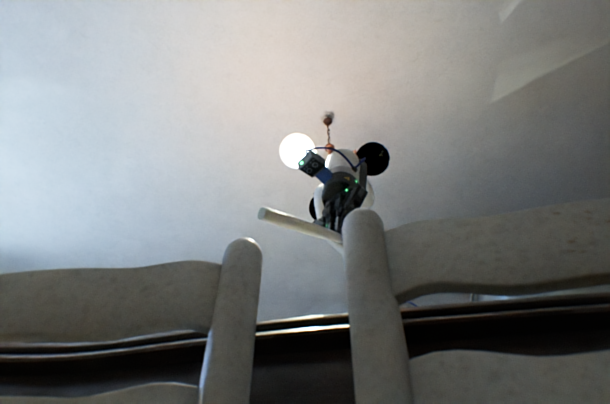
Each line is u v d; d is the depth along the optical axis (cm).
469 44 205.5
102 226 297.9
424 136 241.7
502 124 234.9
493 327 33.2
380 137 243.0
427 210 279.9
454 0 192.1
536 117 231.3
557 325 32.7
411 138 242.8
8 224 299.2
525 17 196.1
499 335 33.4
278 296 347.7
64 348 42.6
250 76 220.0
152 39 207.9
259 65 215.8
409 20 198.8
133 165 260.8
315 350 35.5
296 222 61.1
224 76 220.3
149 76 221.1
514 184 263.3
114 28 204.5
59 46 211.0
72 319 29.0
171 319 29.5
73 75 221.5
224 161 257.2
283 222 59.6
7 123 242.3
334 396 29.9
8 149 254.8
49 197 280.6
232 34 205.5
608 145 242.1
